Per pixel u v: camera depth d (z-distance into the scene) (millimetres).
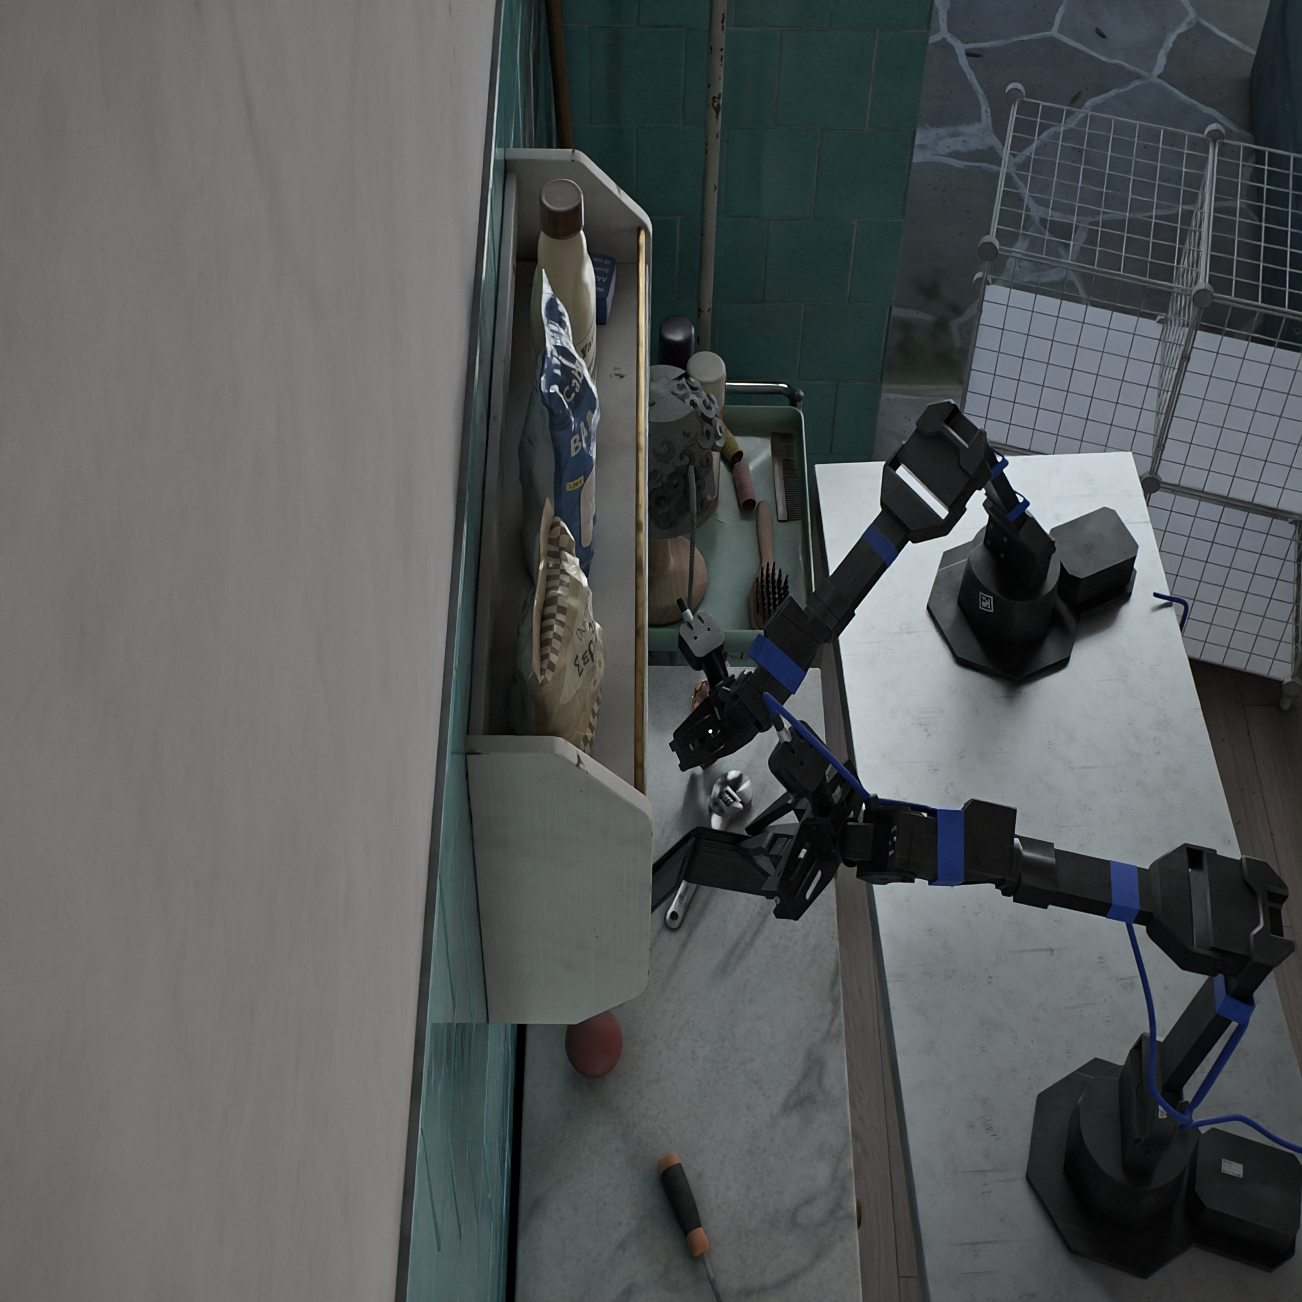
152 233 485
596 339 1763
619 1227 1949
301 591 713
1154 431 3208
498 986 1582
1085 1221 1954
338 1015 816
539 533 1445
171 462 507
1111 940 2154
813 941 2145
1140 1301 1916
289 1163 698
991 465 2119
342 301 809
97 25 433
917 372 3868
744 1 2709
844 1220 1957
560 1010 1609
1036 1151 1997
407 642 1062
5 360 371
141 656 478
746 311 3107
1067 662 2383
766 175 2918
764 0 2708
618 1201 1965
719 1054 2063
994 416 3210
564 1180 1978
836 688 3404
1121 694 2355
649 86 2808
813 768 1666
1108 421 3207
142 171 474
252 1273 630
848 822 1700
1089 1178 1934
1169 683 2366
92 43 429
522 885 1478
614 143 2880
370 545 904
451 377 1313
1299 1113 2036
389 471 974
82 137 422
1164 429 3060
